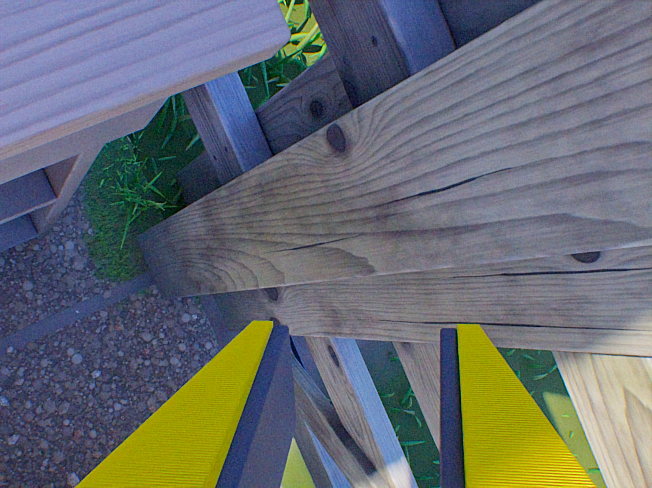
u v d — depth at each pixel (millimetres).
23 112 230
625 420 453
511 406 76
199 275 915
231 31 253
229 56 253
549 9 293
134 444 75
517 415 75
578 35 286
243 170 798
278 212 616
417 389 679
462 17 475
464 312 544
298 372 937
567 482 65
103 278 1138
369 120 439
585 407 481
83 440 1113
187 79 250
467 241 403
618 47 273
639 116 277
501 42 323
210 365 88
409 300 607
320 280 600
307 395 917
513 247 372
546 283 452
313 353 876
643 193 290
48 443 1097
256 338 93
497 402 77
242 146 798
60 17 235
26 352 1096
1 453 1076
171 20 247
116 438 1129
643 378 426
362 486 874
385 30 480
